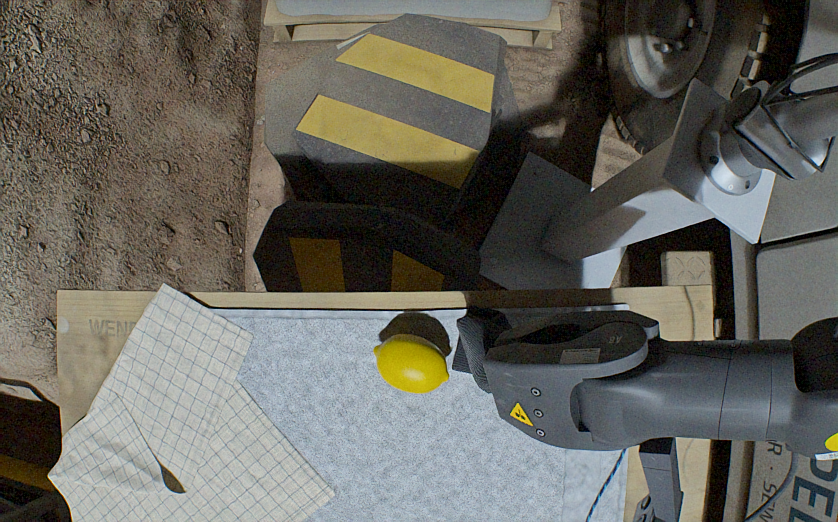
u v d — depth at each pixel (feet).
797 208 1.842
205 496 1.377
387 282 2.934
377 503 1.385
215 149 3.859
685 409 0.755
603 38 4.227
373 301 1.473
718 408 0.714
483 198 4.195
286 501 1.380
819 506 1.476
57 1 2.462
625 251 4.141
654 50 3.459
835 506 1.375
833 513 1.376
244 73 4.193
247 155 4.186
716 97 1.662
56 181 2.629
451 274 2.775
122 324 1.460
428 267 2.711
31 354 2.517
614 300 1.473
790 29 1.911
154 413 1.405
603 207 2.642
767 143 1.277
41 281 2.502
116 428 1.405
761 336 2.118
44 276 2.523
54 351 2.628
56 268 2.604
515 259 4.091
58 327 1.456
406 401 1.424
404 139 3.225
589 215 2.880
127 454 1.393
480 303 1.472
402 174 3.199
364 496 1.388
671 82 3.227
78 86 2.750
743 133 1.341
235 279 3.989
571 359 0.887
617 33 3.861
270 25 4.019
